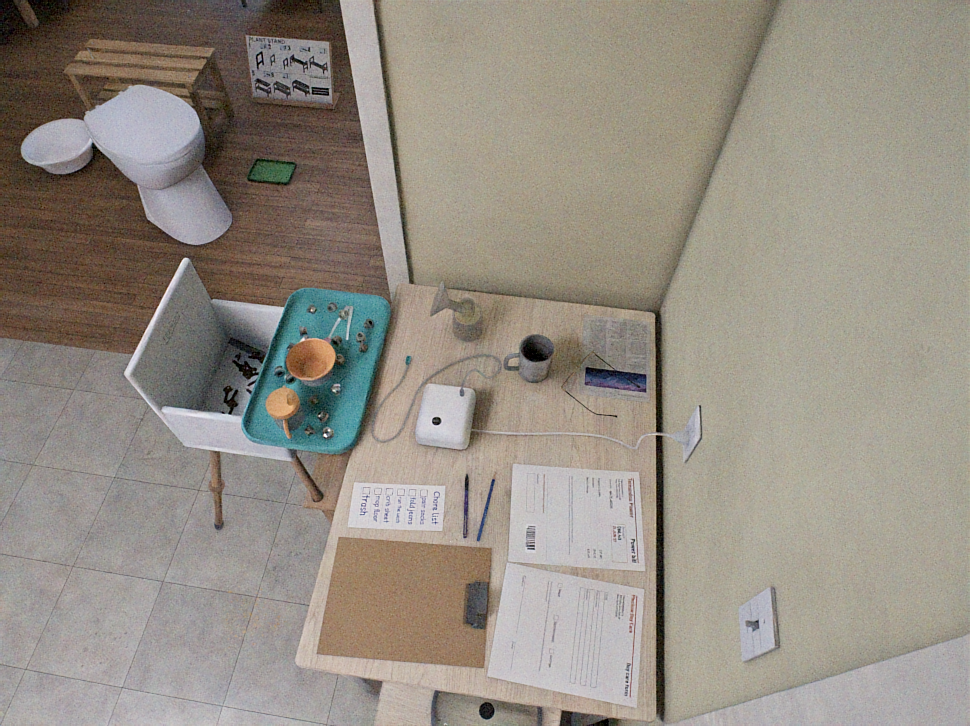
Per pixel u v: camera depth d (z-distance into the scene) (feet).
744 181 3.675
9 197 9.740
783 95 3.190
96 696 6.068
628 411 5.029
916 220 1.912
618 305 5.756
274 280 8.858
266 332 5.855
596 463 4.791
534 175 4.682
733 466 3.282
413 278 5.855
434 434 4.713
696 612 3.584
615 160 4.470
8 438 7.538
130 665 6.220
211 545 6.869
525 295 5.827
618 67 3.900
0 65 11.620
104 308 8.588
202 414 5.001
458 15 3.774
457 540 4.473
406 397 5.089
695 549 3.757
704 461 3.800
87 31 12.211
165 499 7.145
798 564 2.415
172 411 5.016
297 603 6.552
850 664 1.970
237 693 6.097
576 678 4.001
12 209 9.600
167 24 12.330
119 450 7.464
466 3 3.708
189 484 7.243
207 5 12.699
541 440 4.891
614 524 4.535
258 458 7.421
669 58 3.806
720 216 4.096
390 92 4.275
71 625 6.414
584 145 4.404
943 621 1.578
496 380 5.177
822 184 2.613
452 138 4.514
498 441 4.886
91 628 6.401
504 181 4.768
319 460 6.433
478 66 4.029
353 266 9.000
